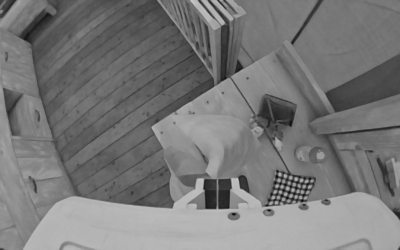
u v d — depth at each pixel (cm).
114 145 153.3
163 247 7.6
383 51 30.9
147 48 158.6
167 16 160.0
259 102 60.9
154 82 154.9
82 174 153.9
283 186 57.0
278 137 57.8
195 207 11.5
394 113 21.4
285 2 56.4
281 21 66.5
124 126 153.9
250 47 110.9
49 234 7.3
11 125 137.5
